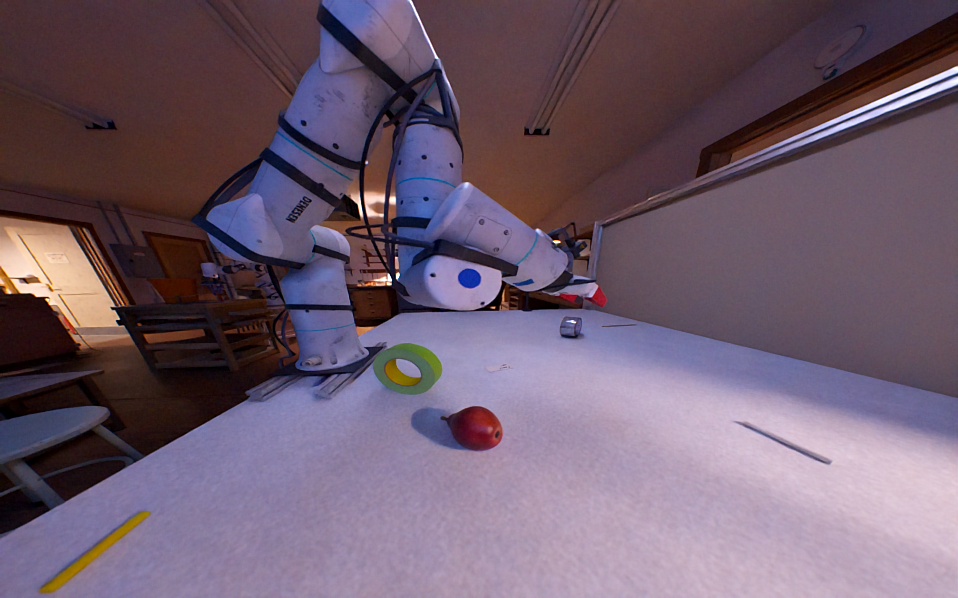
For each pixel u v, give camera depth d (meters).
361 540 0.190
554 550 0.181
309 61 1.117
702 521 0.201
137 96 1.308
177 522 0.207
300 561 0.177
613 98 1.382
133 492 0.238
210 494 0.234
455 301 0.245
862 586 0.157
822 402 0.381
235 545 0.188
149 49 1.047
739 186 0.674
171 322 1.973
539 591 0.158
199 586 0.163
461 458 0.275
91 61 1.098
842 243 0.497
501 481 0.243
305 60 1.111
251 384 1.667
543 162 2.140
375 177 2.394
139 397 1.505
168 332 3.482
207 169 2.165
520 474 0.251
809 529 0.193
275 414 0.373
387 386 0.436
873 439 0.295
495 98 1.367
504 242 0.260
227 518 0.210
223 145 1.790
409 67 0.266
